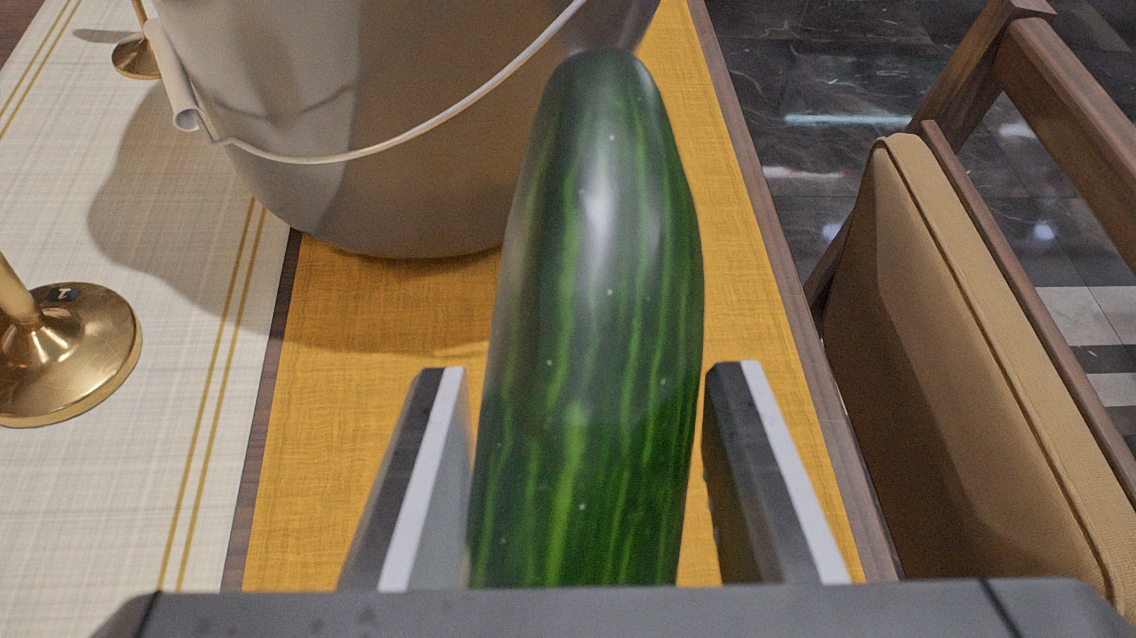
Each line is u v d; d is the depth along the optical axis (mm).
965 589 73
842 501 422
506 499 123
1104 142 440
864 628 70
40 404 409
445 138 389
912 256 533
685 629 71
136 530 383
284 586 372
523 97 382
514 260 133
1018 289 476
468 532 131
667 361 128
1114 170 433
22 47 618
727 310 499
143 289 476
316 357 454
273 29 335
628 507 124
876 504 1257
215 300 474
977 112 580
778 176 1742
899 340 559
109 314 446
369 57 341
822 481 428
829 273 715
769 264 526
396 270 500
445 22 328
